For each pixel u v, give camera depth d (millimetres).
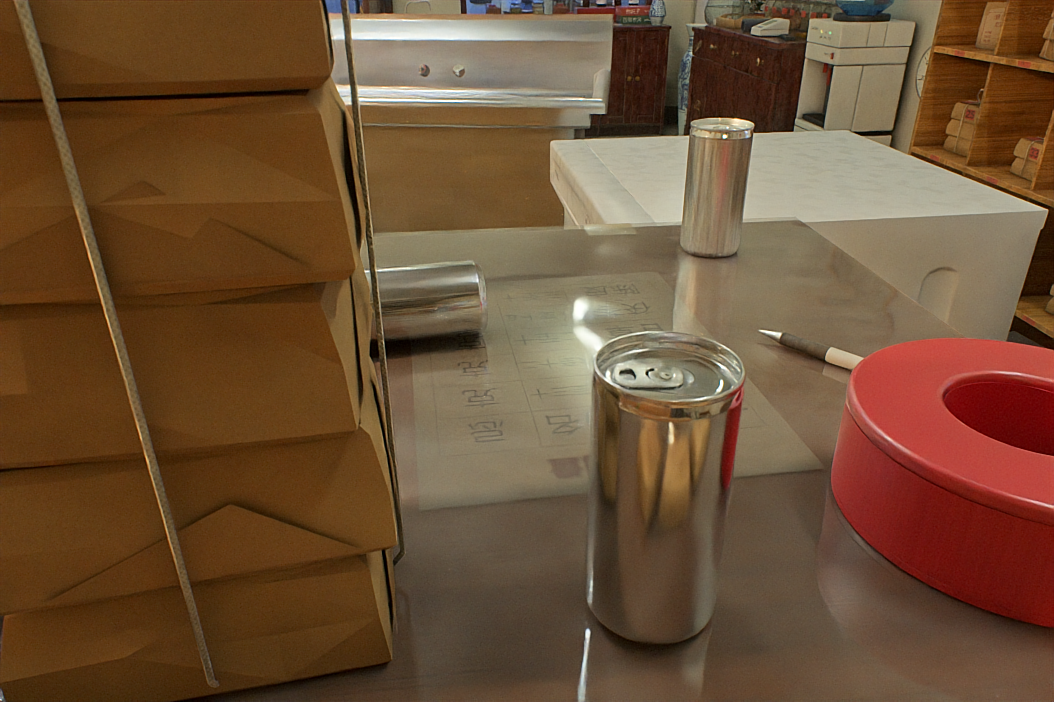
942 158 2522
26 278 201
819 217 1108
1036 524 290
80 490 234
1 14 175
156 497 241
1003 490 295
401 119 1758
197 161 200
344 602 273
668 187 1261
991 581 308
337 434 240
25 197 195
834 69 3230
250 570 257
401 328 508
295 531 255
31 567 239
